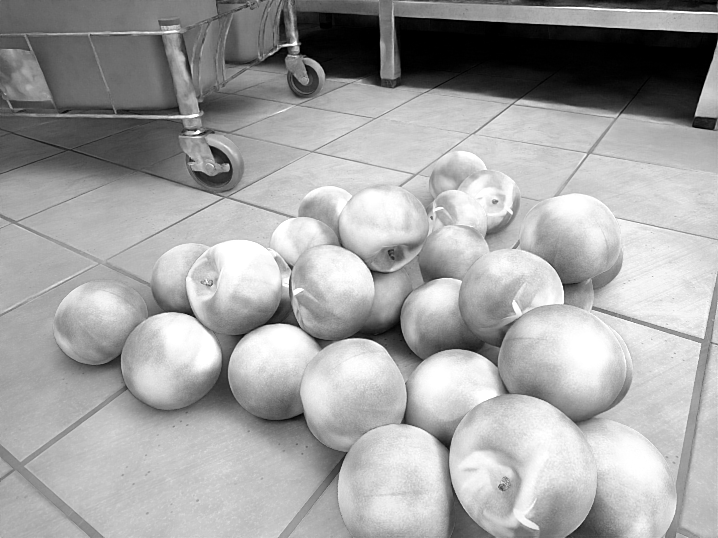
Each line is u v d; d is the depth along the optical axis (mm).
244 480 364
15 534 337
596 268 396
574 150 845
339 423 328
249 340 388
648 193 704
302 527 333
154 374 377
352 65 1407
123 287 455
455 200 545
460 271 476
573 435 257
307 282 387
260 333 391
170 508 348
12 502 356
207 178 759
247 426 403
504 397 280
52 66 704
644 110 993
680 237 605
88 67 697
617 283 536
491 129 943
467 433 272
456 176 642
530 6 953
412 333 428
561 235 391
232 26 914
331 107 1093
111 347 435
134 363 380
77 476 372
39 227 695
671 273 547
